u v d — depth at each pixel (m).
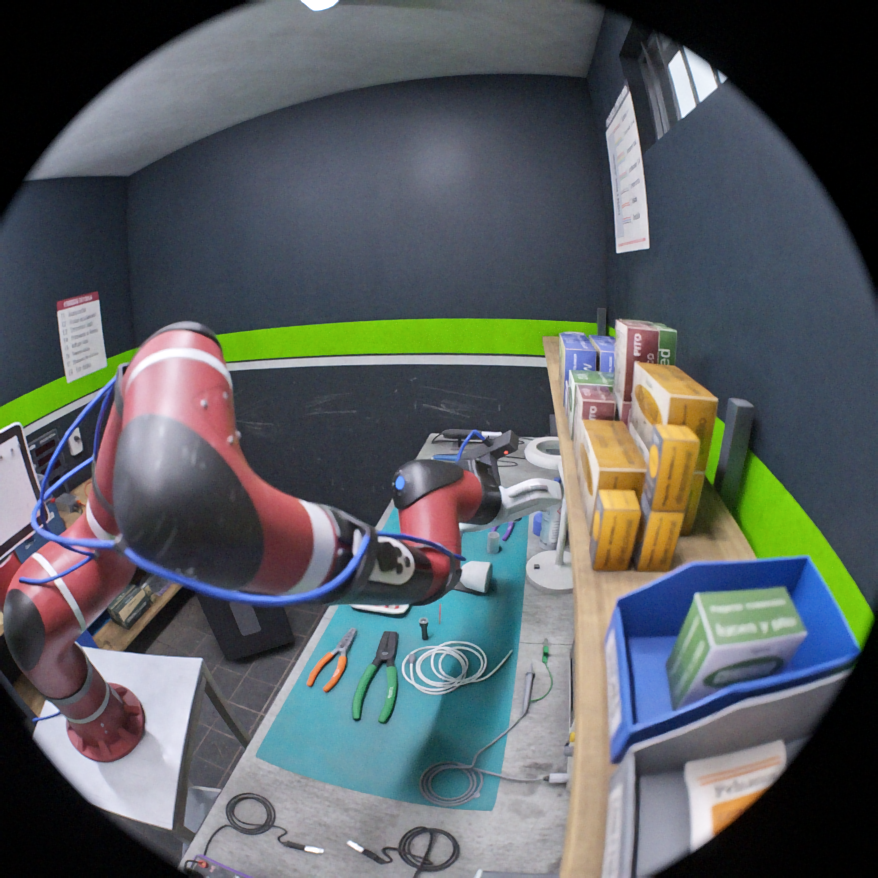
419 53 1.033
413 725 0.633
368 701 0.683
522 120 1.281
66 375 1.596
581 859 0.134
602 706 0.237
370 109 1.372
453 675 0.735
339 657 0.773
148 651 1.720
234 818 0.428
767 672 0.182
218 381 0.332
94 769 0.419
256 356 1.931
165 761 0.494
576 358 0.766
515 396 1.742
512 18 0.745
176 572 0.262
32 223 1.131
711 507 0.445
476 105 1.290
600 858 0.131
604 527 0.354
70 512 1.459
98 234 1.603
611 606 0.327
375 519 2.127
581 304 1.537
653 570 0.358
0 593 0.358
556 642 0.788
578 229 1.422
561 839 0.396
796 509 0.324
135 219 1.768
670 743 0.158
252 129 1.480
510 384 1.727
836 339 0.241
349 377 1.870
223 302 1.860
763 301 0.385
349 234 1.622
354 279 1.696
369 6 0.679
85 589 0.444
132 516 0.237
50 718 0.482
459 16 0.758
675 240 0.683
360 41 0.906
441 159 1.422
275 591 0.339
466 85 1.254
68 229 1.383
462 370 1.750
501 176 1.404
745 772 0.136
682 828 0.129
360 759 0.566
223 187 1.624
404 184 1.494
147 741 0.523
